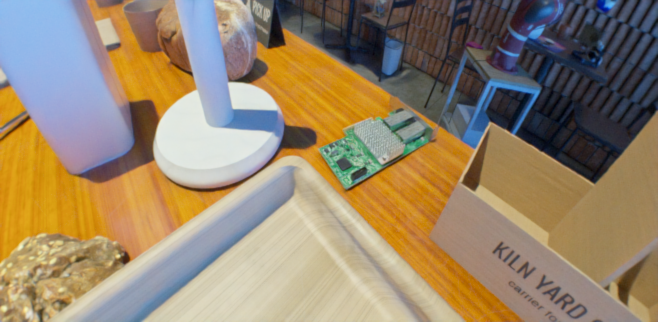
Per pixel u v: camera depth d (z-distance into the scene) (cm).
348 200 23.3
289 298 9.8
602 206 15.8
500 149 23.0
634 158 14.4
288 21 342.8
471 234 18.0
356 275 10.6
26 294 11.4
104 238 17.2
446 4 226.9
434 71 260.3
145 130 27.3
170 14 33.2
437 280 18.8
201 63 21.4
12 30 14.6
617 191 14.8
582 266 14.9
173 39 32.9
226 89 24.4
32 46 15.9
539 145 199.7
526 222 23.0
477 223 17.2
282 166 12.0
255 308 9.4
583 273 13.1
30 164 22.4
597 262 13.6
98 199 20.7
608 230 14.0
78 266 14.2
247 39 33.5
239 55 33.2
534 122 205.1
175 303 9.2
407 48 275.4
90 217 19.5
